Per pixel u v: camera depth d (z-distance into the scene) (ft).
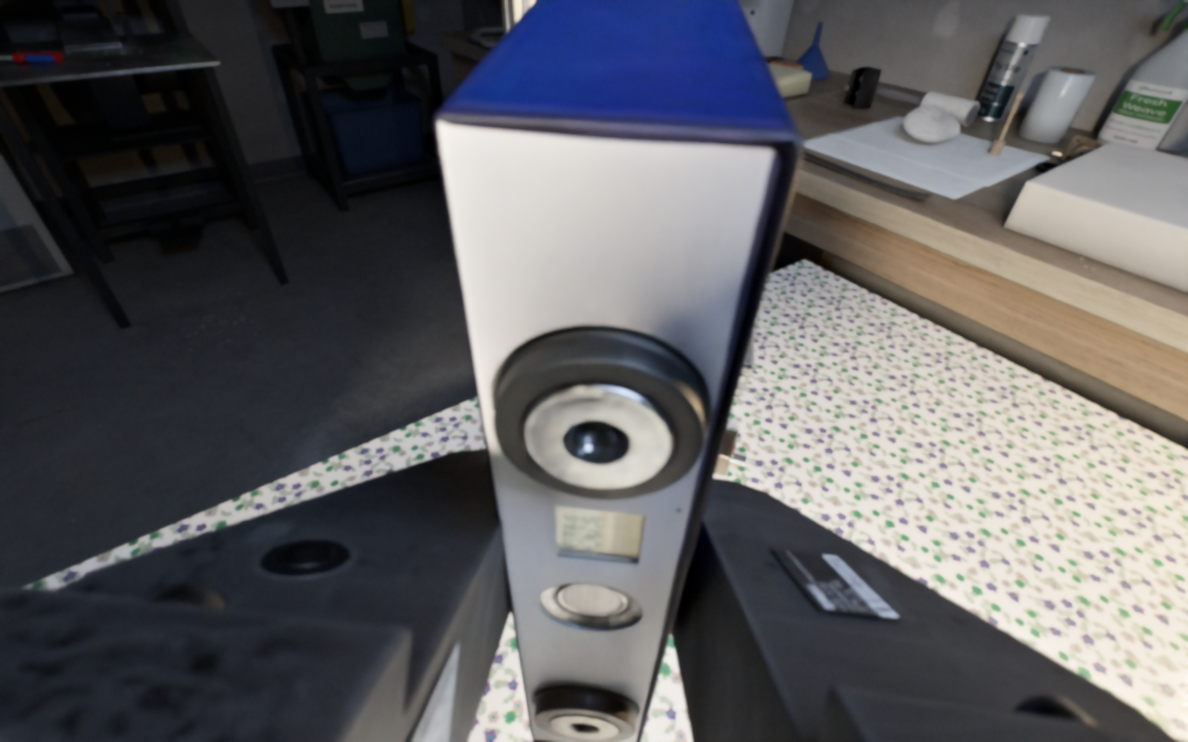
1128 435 2.234
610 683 0.360
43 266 7.194
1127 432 2.247
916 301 5.570
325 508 0.240
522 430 0.183
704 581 0.258
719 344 0.170
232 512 1.844
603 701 0.365
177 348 6.351
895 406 2.328
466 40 5.976
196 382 5.923
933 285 2.981
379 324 6.811
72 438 5.279
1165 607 1.678
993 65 4.410
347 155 9.057
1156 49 3.690
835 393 2.380
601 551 0.259
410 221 8.984
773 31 5.217
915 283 3.054
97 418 5.485
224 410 5.616
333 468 1.997
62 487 4.848
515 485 0.227
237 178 8.128
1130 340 2.400
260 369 6.112
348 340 6.550
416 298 7.272
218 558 0.189
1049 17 3.776
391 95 10.095
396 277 7.658
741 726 0.181
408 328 6.764
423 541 0.218
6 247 6.879
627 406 0.170
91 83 6.932
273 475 5.009
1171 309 2.210
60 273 7.343
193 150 9.238
